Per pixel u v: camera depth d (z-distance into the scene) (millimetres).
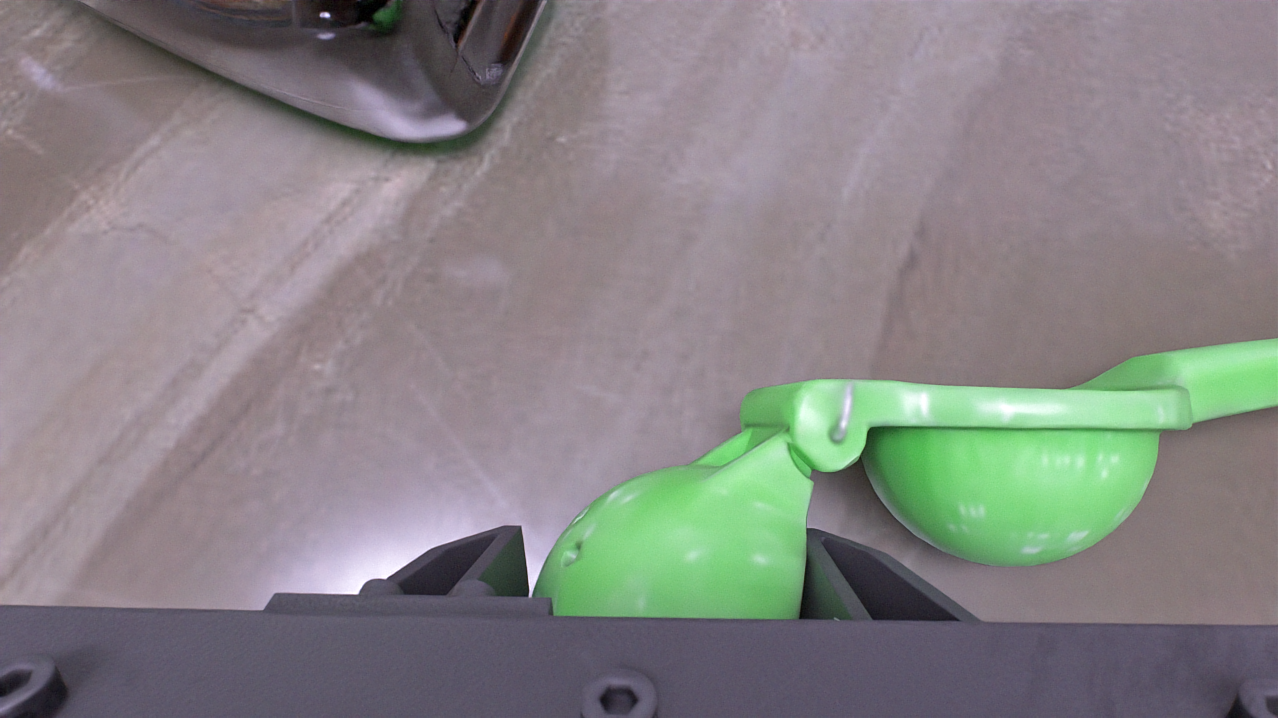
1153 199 189
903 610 100
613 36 208
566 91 202
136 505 166
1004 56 205
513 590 113
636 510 113
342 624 51
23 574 161
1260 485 165
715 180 192
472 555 112
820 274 183
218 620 51
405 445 170
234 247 187
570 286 183
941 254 185
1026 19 209
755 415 136
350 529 163
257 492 166
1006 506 117
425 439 170
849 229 187
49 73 206
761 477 114
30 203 192
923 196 190
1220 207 188
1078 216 188
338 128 199
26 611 53
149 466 168
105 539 163
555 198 191
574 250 186
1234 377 137
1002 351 176
